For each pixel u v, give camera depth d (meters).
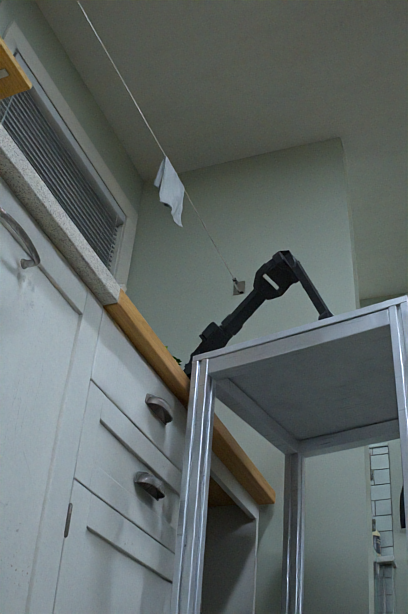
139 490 1.280
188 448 1.378
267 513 2.017
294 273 1.827
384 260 3.456
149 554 1.254
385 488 3.073
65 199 2.454
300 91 2.665
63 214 1.101
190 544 1.250
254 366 1.426
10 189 1.016
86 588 1.045
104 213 2.736
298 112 2.752
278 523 1.986
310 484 2.021
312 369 1.493
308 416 1.669
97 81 2.689
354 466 2.002
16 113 2.200
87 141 2.612
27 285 1.039
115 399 1.235
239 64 2.583
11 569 0.880
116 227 2.856
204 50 2.541
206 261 2.699
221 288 2.591
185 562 1.233
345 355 1.440
